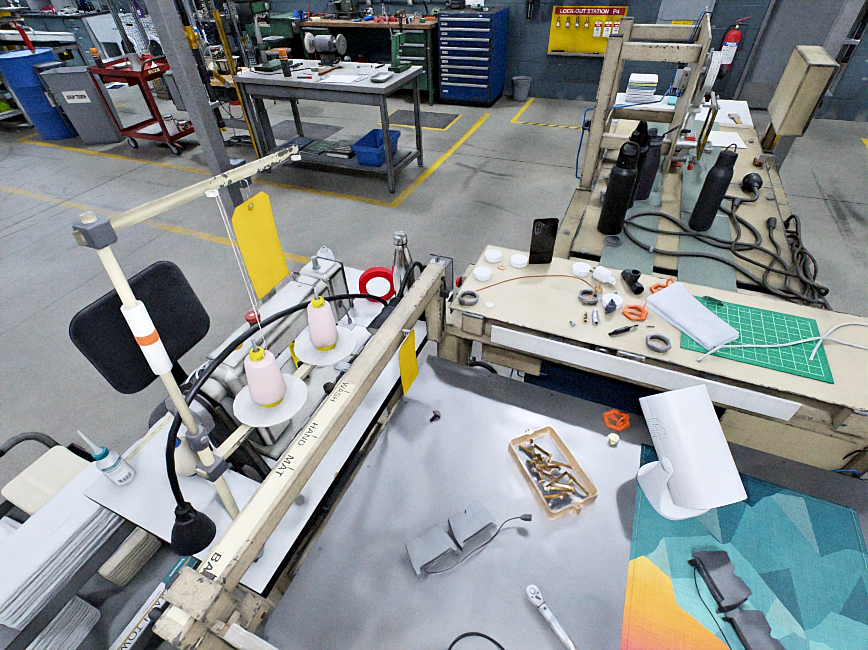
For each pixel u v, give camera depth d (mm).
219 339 2565
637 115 1967
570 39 5275
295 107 4456
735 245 1418
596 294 1175
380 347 901
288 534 894
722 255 1375
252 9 3560
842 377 950
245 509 657
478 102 5615
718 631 758
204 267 3137
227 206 1826
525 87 5598
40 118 5199
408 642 766
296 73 3753
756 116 4957
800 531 874
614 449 1028
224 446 711
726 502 791
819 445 999
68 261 3274
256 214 651
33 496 1158
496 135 4854
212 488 976
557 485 949
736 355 1006
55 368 2444
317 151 4172
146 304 1472
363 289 1395
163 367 554
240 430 737
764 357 998
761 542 861
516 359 1351
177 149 4739
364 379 840
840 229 3158
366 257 3145
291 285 1081
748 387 1034
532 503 940
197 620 559
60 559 1046
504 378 1202
